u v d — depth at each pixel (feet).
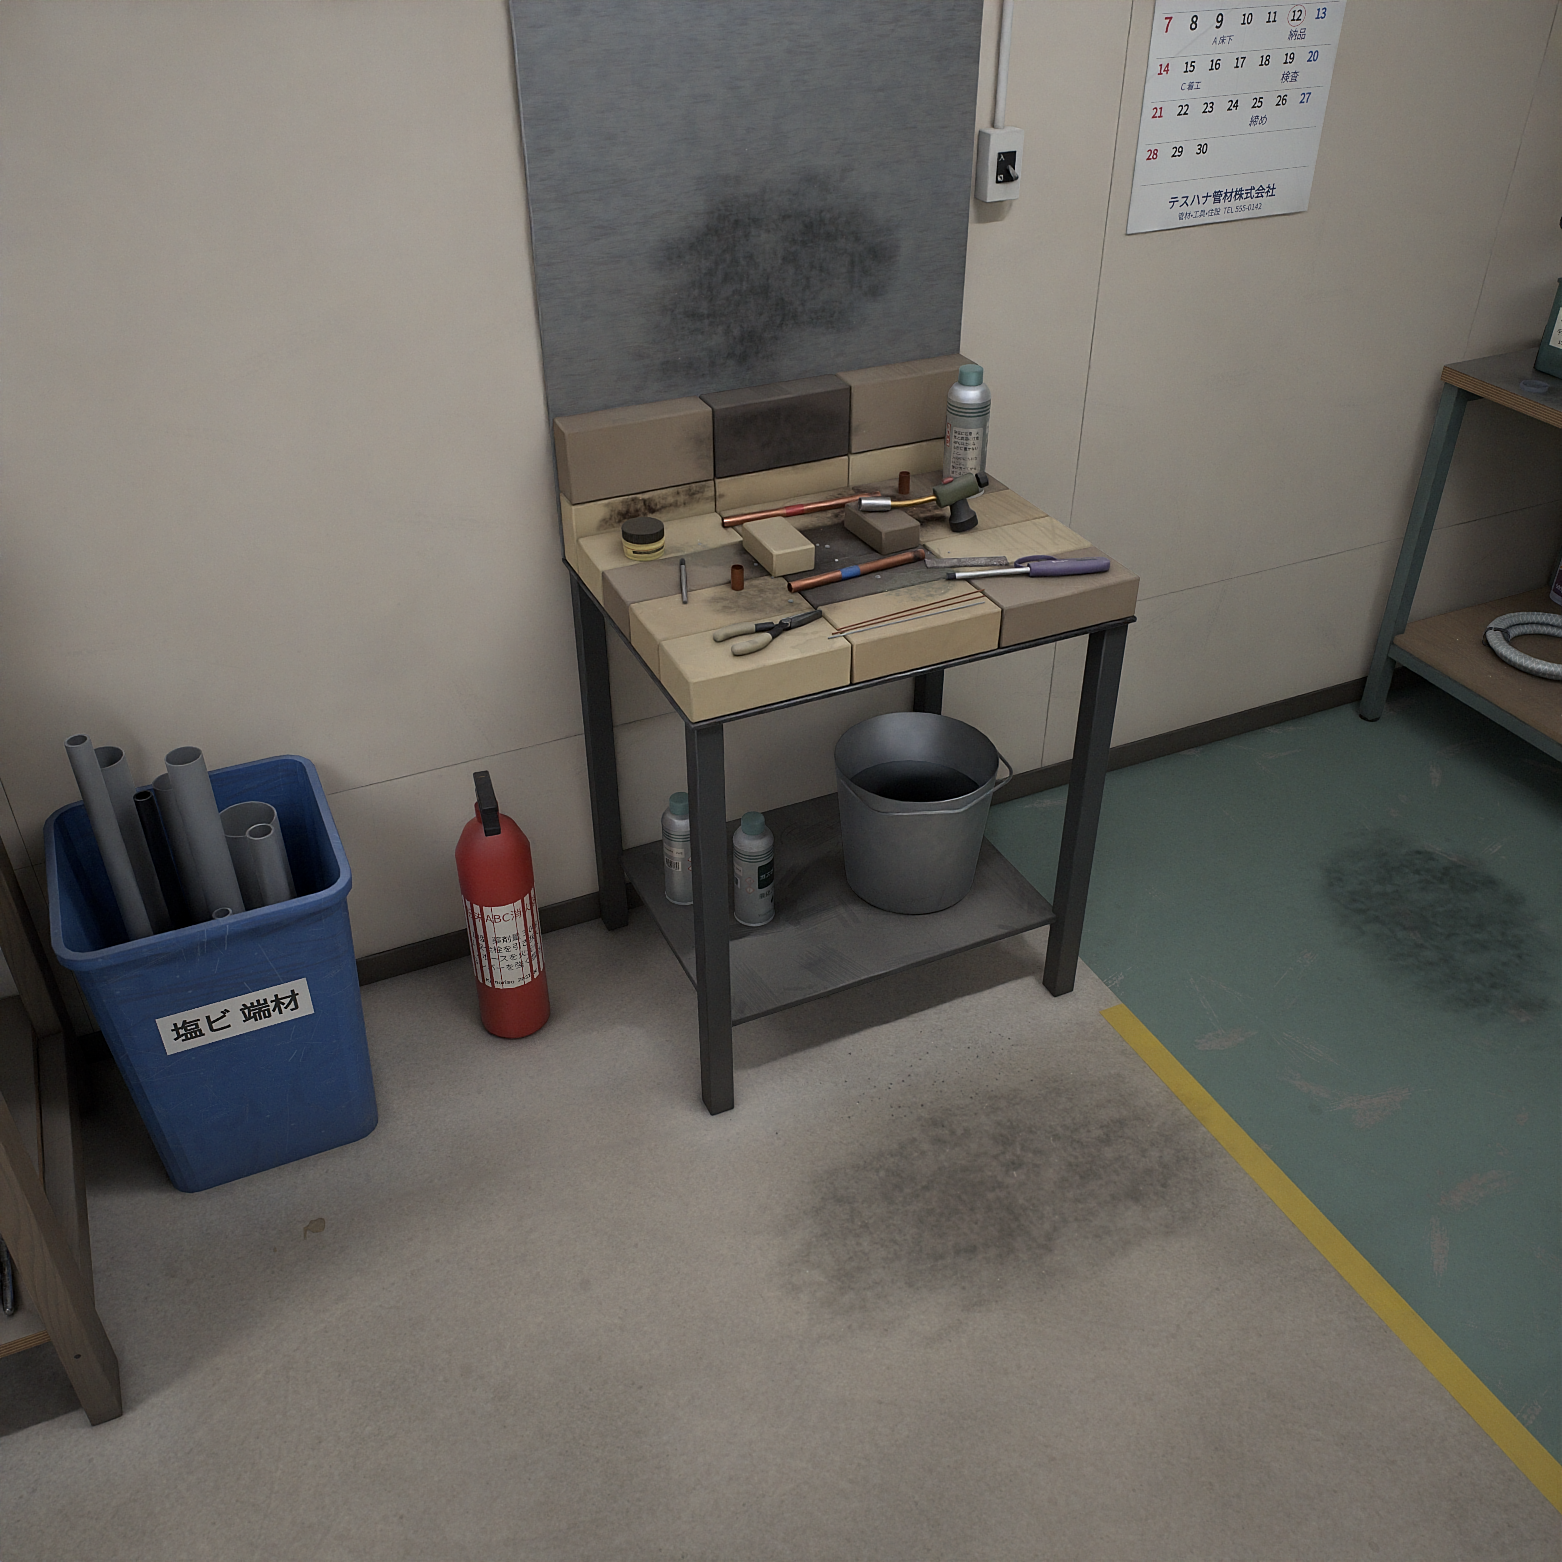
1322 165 8.200
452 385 6.749
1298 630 10.176
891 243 7.267
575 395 6.976
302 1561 5.610
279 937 6.436
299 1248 6.811
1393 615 10.128
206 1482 5.872
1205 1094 7.592
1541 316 9.580
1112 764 10.036
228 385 6.332
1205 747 10.322
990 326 7.821
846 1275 6.679
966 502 7.093
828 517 7.302
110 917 7.279
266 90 5.815
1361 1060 7.791
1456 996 8.199
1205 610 9.673
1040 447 8.386
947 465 7.451
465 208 6.369
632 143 6.479
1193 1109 7.507
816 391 7.278
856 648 6.262
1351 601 10.256
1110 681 7.060
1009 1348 6.365
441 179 6.265
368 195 6.175
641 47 6.286
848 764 8.089
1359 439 9.455
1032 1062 7.788
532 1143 7.333
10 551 6.305
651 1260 6.750
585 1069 7.754
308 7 5.729
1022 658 9.191
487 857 7.250
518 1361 6.319
